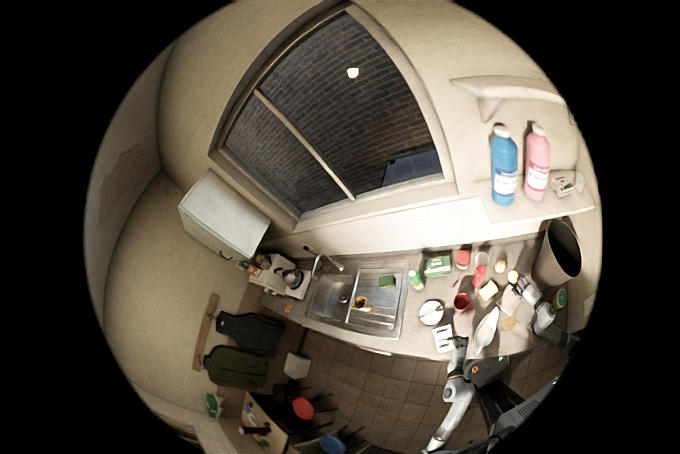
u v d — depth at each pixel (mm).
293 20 110
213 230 731
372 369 1315
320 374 1556
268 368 1476
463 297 591
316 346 1866
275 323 1657
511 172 222
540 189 189
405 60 230
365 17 117
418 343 615
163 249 858
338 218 850
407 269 894
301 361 1620
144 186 623
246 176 832
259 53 204
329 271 1270
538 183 185
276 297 1495
